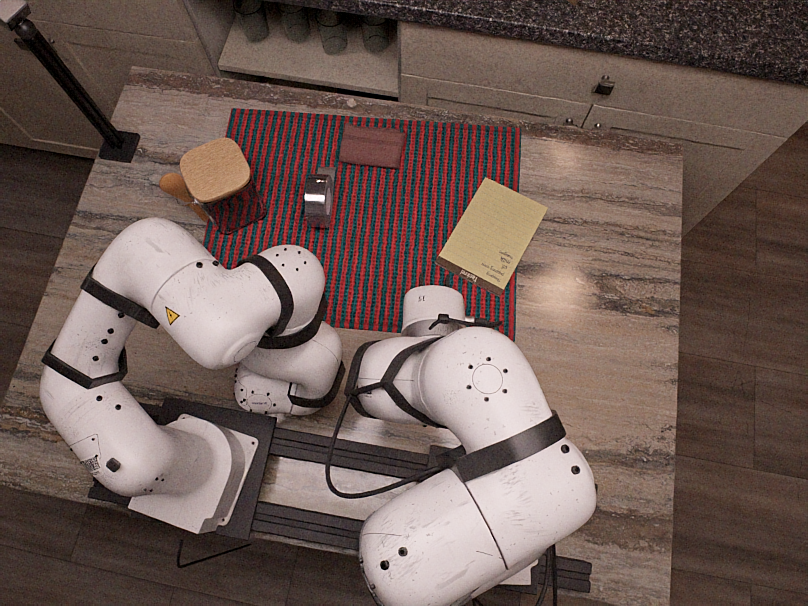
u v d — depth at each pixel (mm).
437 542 369
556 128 1077
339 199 1031
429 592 369
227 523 823
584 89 1115
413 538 372
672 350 944
